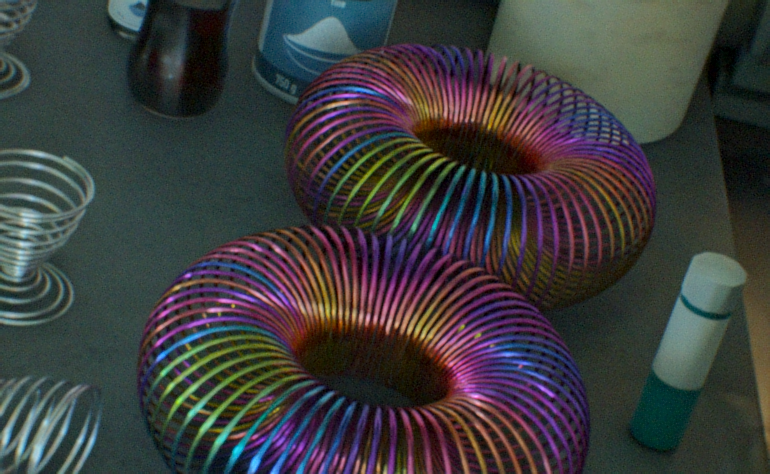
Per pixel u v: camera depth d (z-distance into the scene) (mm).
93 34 1085
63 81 1035
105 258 910
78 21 1094
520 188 919
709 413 922
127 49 1080
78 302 877
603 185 1045
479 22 1214
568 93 1099
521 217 986
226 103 1057
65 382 752
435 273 909
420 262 892
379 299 836
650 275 1013
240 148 1021
